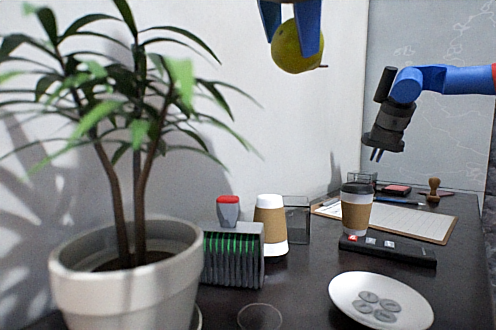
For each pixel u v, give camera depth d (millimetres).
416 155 1022
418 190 934
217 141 490
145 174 215
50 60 288
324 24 787
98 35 227
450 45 919
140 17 360
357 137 1112
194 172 454
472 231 547
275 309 309
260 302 322
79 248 248
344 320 290
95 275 178
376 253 436
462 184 937
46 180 294
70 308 182
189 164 444
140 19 360
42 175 291
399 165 1065
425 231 538
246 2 519
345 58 936
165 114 195
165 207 415
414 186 1037
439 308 309
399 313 291
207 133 469
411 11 984
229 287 354
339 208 706
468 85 591
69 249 234
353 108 1044
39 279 297
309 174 794
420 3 964
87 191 327
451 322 286
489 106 869
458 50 906
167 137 408
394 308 297
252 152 573
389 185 972
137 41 241
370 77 1104
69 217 314
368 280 344
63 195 308
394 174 1081
